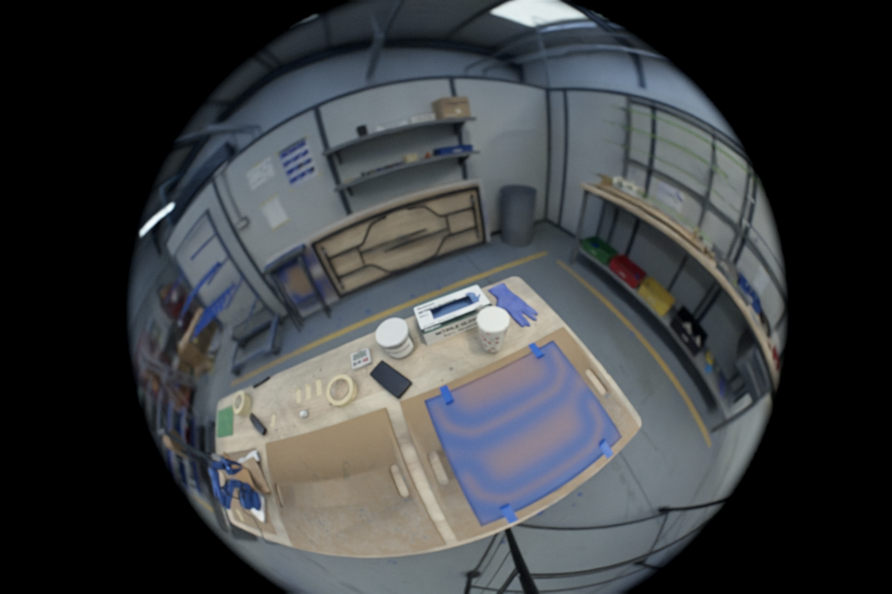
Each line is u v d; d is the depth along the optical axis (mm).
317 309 2022
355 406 558
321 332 1790
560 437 426
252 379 1452
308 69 1208
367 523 302
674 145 512
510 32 1153
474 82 1110
